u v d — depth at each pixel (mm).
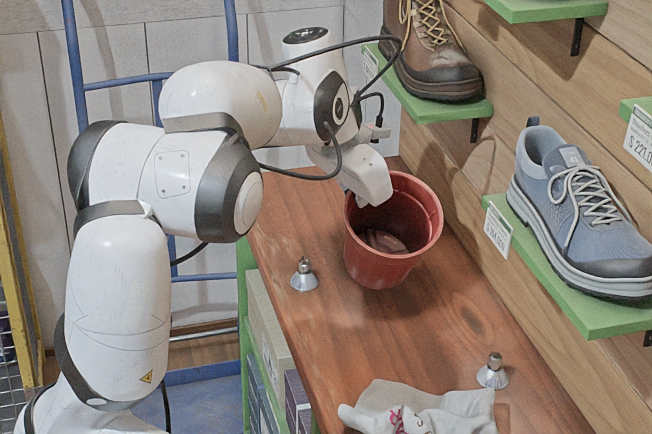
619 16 1226
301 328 1635
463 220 1826
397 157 2138
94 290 978
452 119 1616
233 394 2651
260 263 1807
